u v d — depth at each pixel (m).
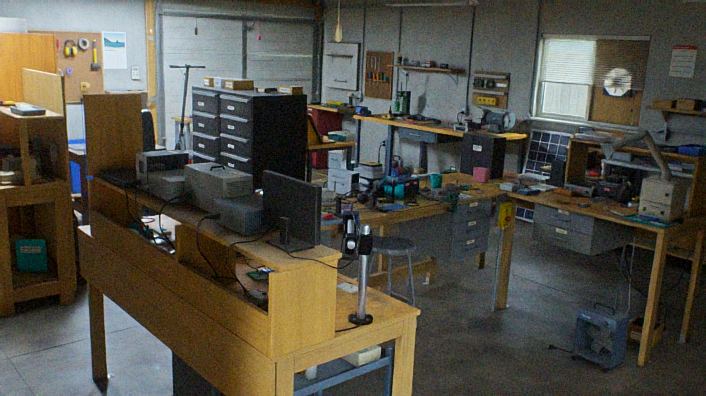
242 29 8.928
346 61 9.437
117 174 3.128
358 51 9.246
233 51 8.912
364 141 9.438
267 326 2.080
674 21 6.000
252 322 2.149
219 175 2.524
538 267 5.734
